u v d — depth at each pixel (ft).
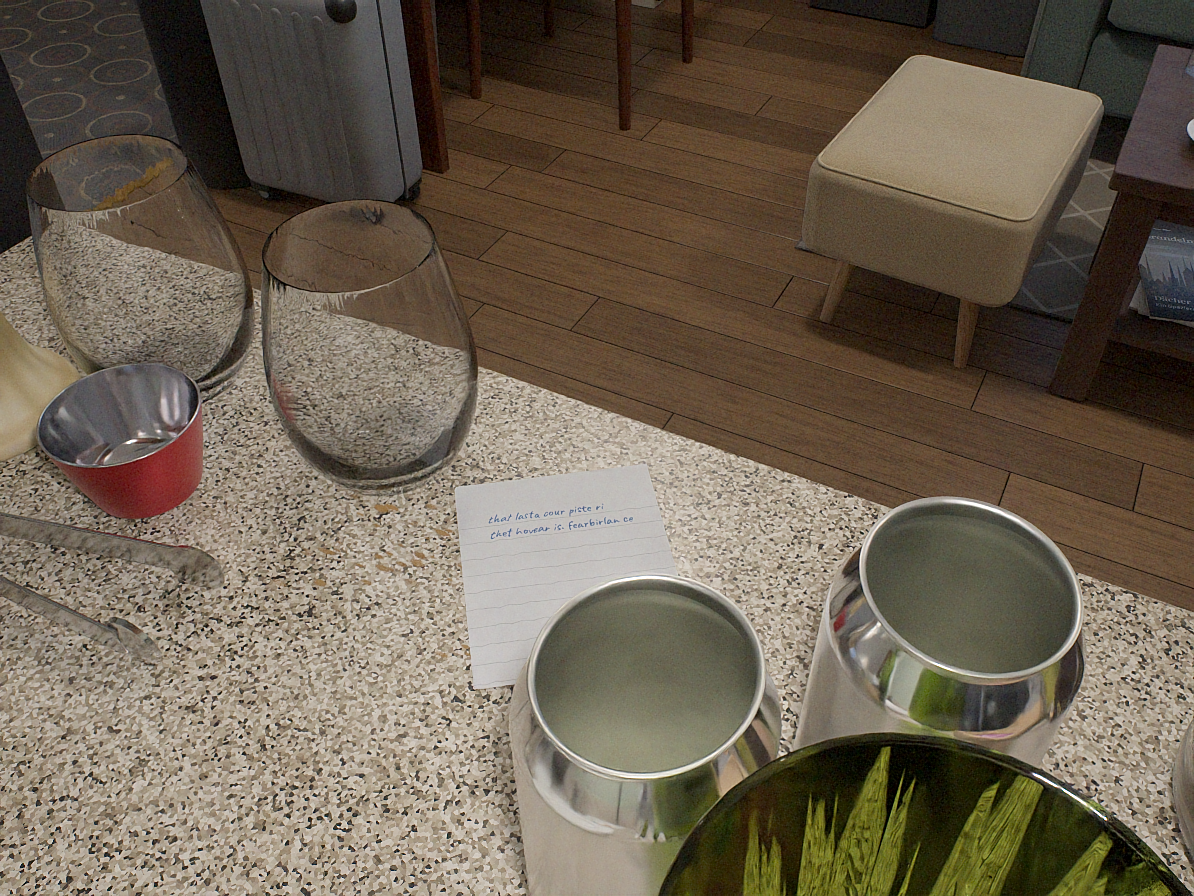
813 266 7.043
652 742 1.088
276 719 1.209
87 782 1.154
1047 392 6.121
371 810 1.130
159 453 1.344
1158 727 1.199
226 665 1.262
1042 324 6.584
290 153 7.113
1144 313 5.820
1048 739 0.882
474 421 1.570
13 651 1.277
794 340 6.475
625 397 6.100
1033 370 6.264
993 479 5.619
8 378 1.509
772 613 1.315
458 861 1.089
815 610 1.318
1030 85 6.331
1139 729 1.197
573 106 8.705
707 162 8.040
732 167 7.985
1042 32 7.411
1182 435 5.859
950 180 5.574
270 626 1.303
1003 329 6.549
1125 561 5.213
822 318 6.592
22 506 1.449
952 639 1.085
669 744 1.083
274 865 1.087
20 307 1.776
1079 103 6.172
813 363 6.316
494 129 8.424
